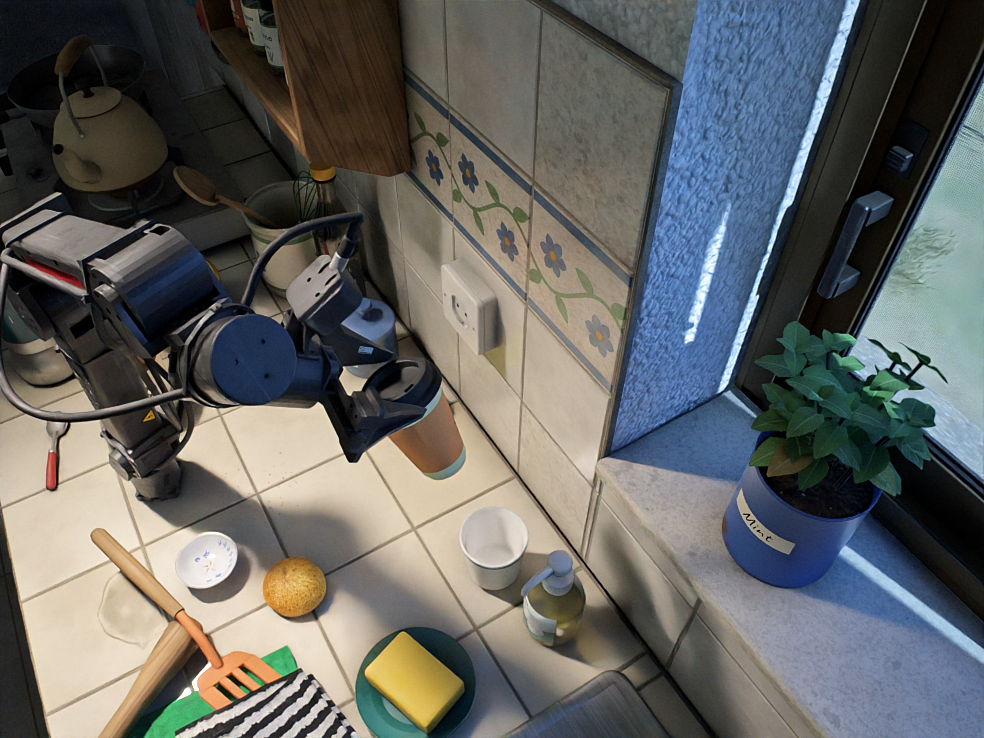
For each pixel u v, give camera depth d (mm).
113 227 592
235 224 1319
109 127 1177
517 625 892
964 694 616
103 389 804
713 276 671
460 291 871
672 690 840
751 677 687
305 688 806
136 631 882
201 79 2004
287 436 1075
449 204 868
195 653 867
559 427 846
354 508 997
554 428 859
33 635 878
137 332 526
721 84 508
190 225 1273
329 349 621
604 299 654
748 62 508
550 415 854
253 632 884
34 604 904
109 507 996
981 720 602
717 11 462
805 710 613
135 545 959
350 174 1157
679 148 528
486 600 912
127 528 975
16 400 558
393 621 895
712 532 721
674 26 472
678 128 514
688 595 733
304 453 1055
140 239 540
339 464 1043
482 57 671
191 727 782
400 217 1033
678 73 485
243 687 837
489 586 900
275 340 520
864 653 642
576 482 865
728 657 711
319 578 903
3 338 1070
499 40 635
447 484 1022
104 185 1208
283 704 790
